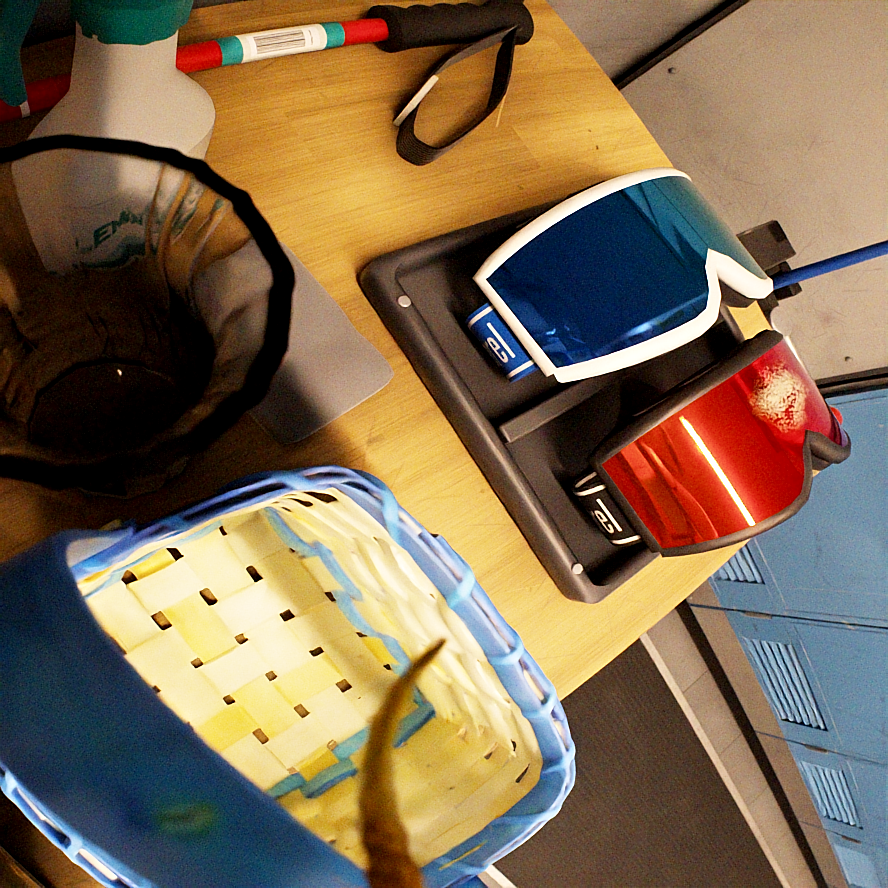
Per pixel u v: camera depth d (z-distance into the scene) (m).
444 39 0.343
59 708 0.055
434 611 0.227
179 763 0.058
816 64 0.564
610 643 0.371
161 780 0.057
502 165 0.375
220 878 0.059
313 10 0.330
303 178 0.318
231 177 0.301
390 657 0.288
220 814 0.059
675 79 0.710
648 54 0.733
